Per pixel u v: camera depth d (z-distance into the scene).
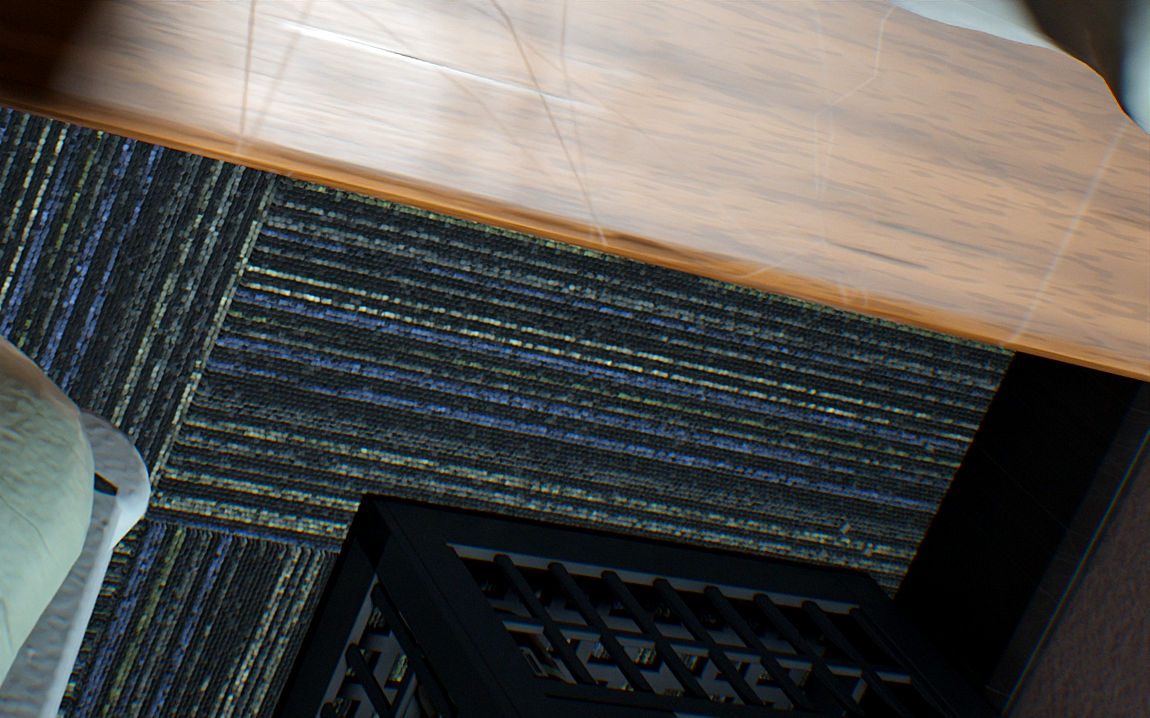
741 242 0.165
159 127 0.148
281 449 1.129
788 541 1.249
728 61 0.160
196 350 1.095
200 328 1.091
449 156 0.155
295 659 1.175
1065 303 0.177
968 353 1.243
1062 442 1.206
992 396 1.259
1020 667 1.199
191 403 1.106
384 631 1.181
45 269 1.056
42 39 0.144
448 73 0.153
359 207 1.095
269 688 1.176
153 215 1.063
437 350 1.137
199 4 0.146
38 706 0.060
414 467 1.156
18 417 0.066
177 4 0.146
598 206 0.161
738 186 0.164
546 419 1.171
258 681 1.173
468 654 1.033
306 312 1.106
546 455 1.179
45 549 0.063
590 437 1.184
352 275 1.107
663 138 0.160
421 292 1.122
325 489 1.145
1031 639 1.196
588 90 0.157
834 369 1.218
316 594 1.165
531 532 1.172
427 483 1.162
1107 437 1.180
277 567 1.152
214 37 0.147
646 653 1.246
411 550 1.107
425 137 0.154
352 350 1.121
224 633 1.156
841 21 0.161
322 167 0.153
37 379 0.069
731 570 1.212
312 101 0.151
